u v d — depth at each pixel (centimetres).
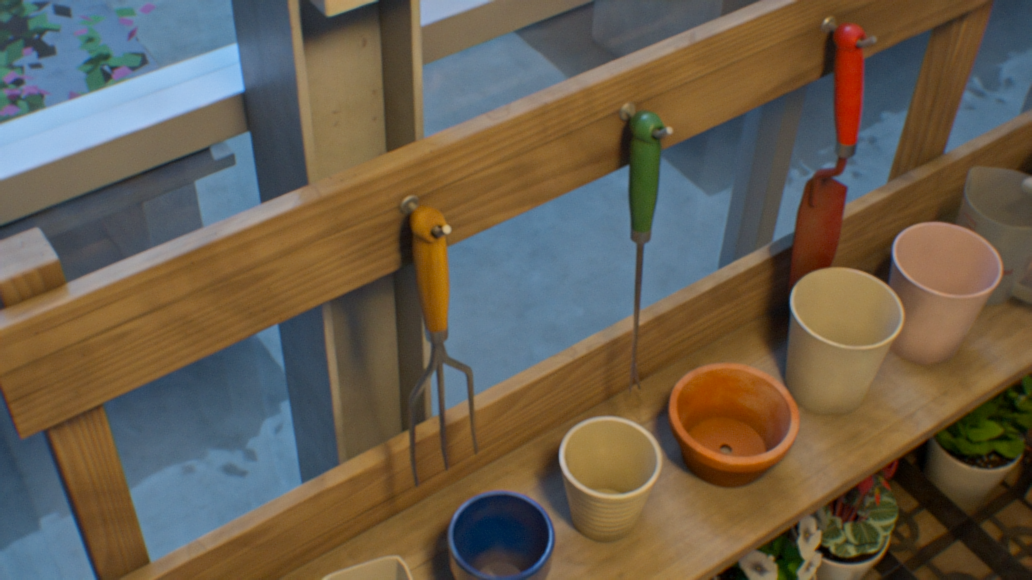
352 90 99.0
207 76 101.1
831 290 128.7
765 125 150.8
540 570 106.9
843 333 131.6
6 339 80.1
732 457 116.9
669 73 103.2
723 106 110.3
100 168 96.5
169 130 98.1
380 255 95.9
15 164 93.1
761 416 125.1
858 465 124.2
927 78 136.3
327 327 106.4
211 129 100.4
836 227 126.3
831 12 111.4
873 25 116.5
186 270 85.4
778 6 106.7
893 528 172.0
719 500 120.9
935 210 147.1
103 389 87.5
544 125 98.0
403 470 114.8
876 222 140.2
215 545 105.4
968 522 168.2
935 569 167.7
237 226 86.3
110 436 93.1
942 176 143.0
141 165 98.5
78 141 95.1
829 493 122.1
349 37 95.7
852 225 137.3
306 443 125.9
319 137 99.9
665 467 123.4
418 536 117.2
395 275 114.4
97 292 82.1
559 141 100.2
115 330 84.9
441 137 93.5
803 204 122.5
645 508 120.1
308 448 126.0
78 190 96.5
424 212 92.0
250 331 92.5
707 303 129.0
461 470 120.6
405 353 120.2
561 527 118.3
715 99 109.0
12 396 83.1
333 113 99.2
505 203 100.8
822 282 127.8
